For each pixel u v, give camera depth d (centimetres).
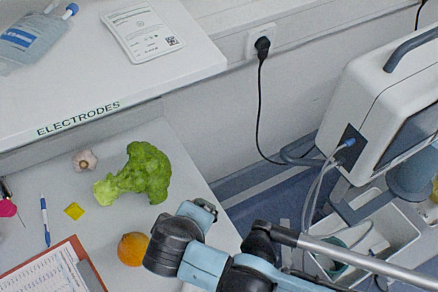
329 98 158.5
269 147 163.1
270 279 45.8
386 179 117.1
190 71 61.0
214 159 147.4
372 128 71.0
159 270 46.1
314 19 106.8
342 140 79.0
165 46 62.4
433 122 75.9
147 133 107.8
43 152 98.3
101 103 56.4
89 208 94.4
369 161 75.5
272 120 148.2
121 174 91.1
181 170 102.0
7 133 52.4
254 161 165.5
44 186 96.9
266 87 130.4
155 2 69.9
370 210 111.8
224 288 44.7
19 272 84.7
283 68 127.4
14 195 95.0
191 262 46.3
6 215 89.2
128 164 86.4
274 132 155.8
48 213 93.1
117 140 105.9
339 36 130.3
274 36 101.6
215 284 45.2
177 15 68.3
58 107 55.4
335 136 80.5
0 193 95.1
